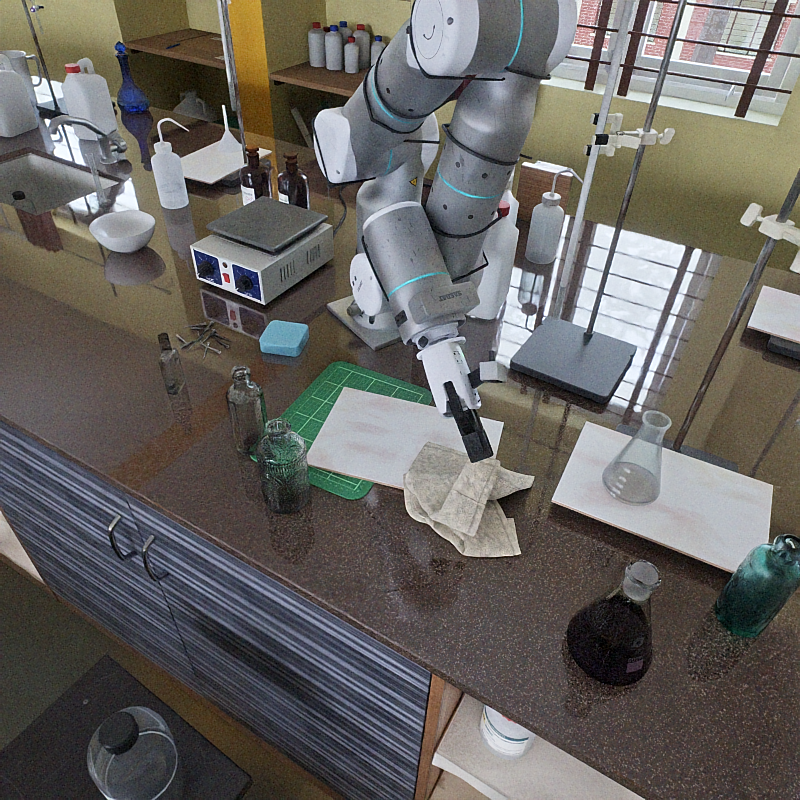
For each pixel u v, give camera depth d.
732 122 2.407
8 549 1.823
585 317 1.386
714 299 1.463
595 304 1.244
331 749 1.232
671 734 0.725
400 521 0.942
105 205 1.730
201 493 0.970
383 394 1.159
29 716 1.565
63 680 1.634
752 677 0.779
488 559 0.896
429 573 0.876
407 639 0.801
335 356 1.247
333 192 1.852
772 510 0.984
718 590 0.871
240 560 0.904
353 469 1.004
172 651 1.443
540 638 0.808
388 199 1.134
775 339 1.307
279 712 1.274
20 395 1.127
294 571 0.870
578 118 2.684
